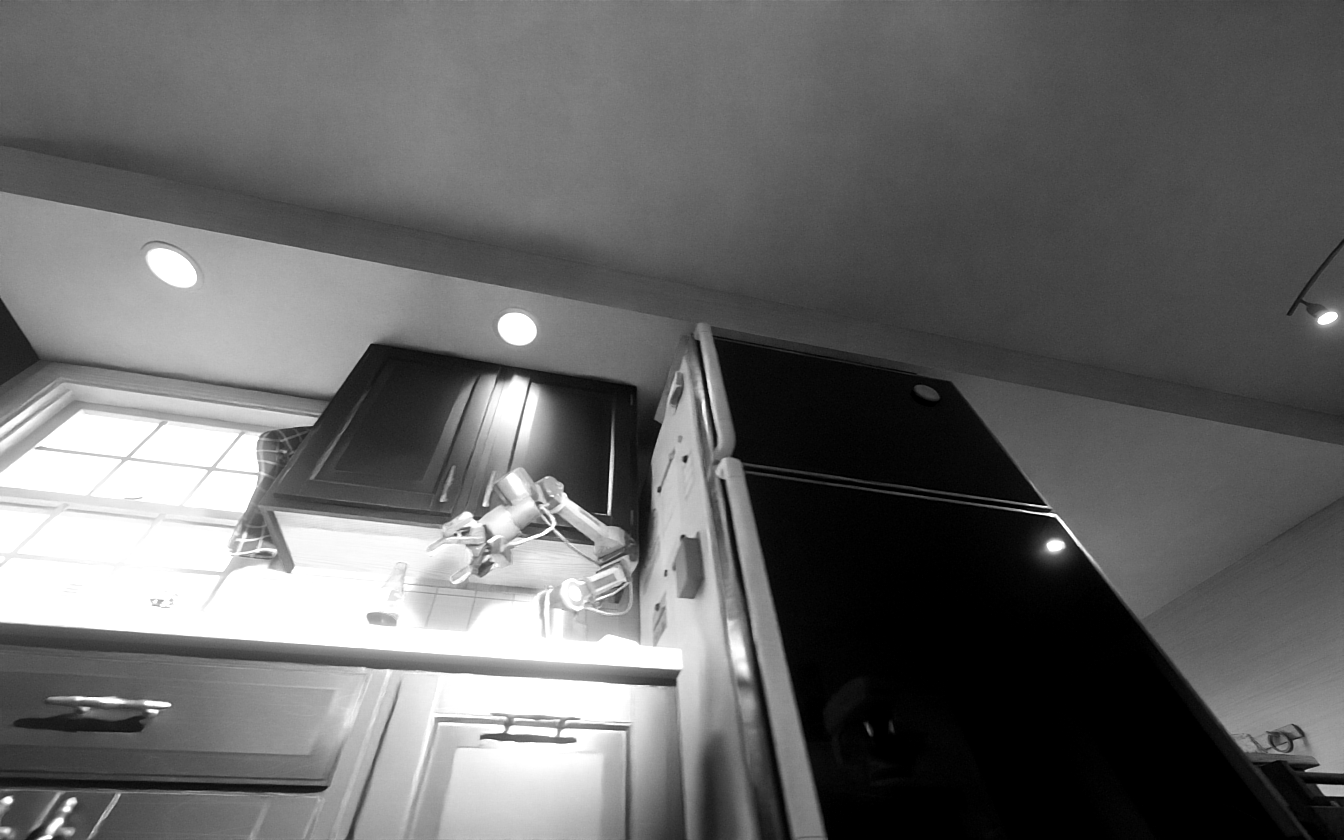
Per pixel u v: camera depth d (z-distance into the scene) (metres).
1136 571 3.026
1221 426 2.271
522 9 1.501
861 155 1.787
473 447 1.572
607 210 1.881
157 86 1.594
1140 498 2.583
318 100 1.631
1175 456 2.389
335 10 1.489
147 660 0.742
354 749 0.727
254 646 0.782
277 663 0.784
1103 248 2.037
